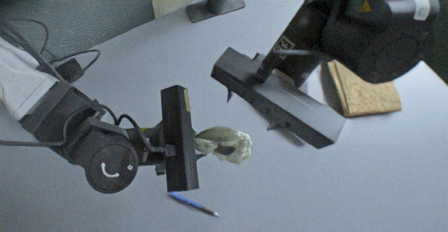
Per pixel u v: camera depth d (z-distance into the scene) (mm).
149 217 574
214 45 744
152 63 727
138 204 585
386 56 183
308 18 246
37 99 287
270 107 213
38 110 281
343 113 646
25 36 1771
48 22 1812
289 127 212
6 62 287
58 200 594
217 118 659
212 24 773
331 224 558
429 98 661
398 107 628
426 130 630
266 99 209
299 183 592
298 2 794
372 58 183
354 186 586
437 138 621
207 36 757
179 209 579
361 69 188
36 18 1829
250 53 730
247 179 599
